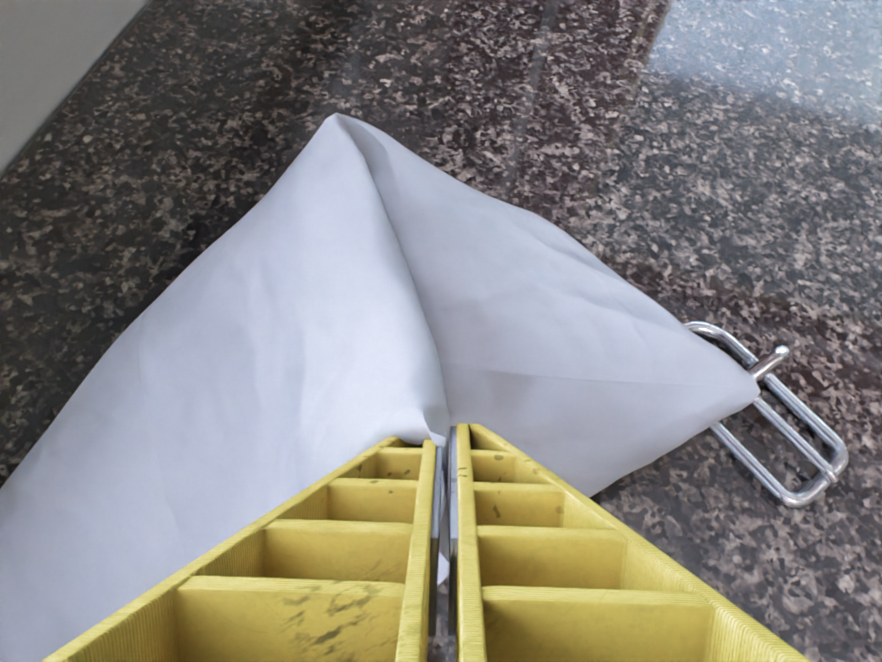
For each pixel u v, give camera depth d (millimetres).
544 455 190
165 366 174
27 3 250
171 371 173
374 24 323
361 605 71
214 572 77
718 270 264
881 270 272
